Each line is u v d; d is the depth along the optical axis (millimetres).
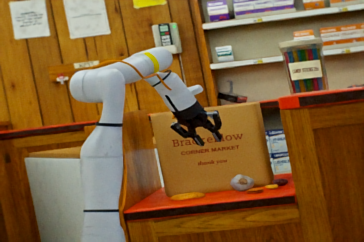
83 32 4596
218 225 2545
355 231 2509
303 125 2506
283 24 4476
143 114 3111
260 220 2532
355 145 2499
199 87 2610
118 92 2208
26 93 4646
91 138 2204
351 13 4437
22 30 4631
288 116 2509
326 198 2514
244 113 2765
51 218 3740
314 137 2510
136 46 4572
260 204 2510
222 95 4376
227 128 2774
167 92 2532
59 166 3486
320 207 2511
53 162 3552
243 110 2765
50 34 4618
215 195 2687
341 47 4310
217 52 4375
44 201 3790
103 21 4582
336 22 4447
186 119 2571
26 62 4639
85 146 2210
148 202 2714
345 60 4451
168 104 2560
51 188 3652
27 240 4349
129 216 2552
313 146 2505
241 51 4505
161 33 4495
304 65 2519
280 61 4486
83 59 4605
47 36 4621
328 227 2511
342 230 2513
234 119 2771
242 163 2775
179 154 2795
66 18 4605
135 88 4583
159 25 4495
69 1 4597
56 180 3562
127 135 2801
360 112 2488
